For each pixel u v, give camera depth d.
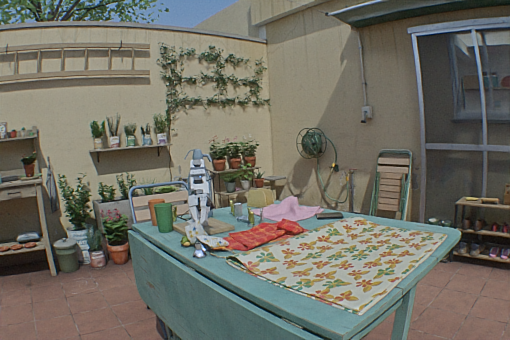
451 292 1.855
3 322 1.485
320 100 3.827
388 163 3.114
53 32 2.651
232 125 4.158
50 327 1.586
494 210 2.277
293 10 3.859
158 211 1.219
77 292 2.148
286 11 3.896
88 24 2.874
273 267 0.850
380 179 3.155
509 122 2.104
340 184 3.735
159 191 3.346
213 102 3.925
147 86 3.414
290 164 4.339
